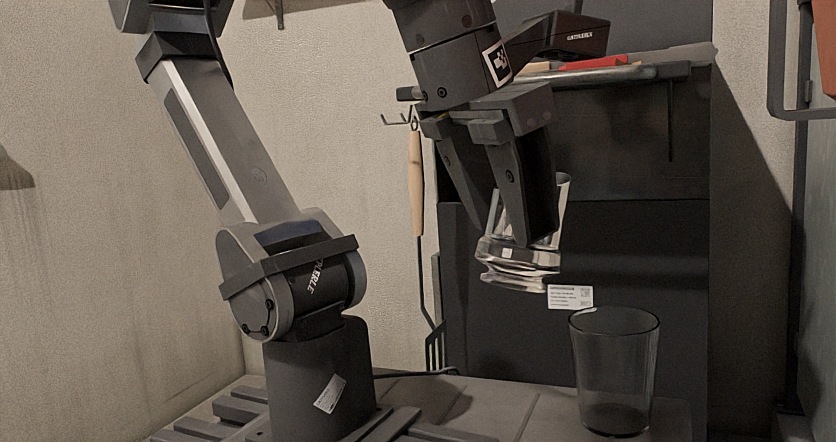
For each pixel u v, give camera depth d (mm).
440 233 1034
